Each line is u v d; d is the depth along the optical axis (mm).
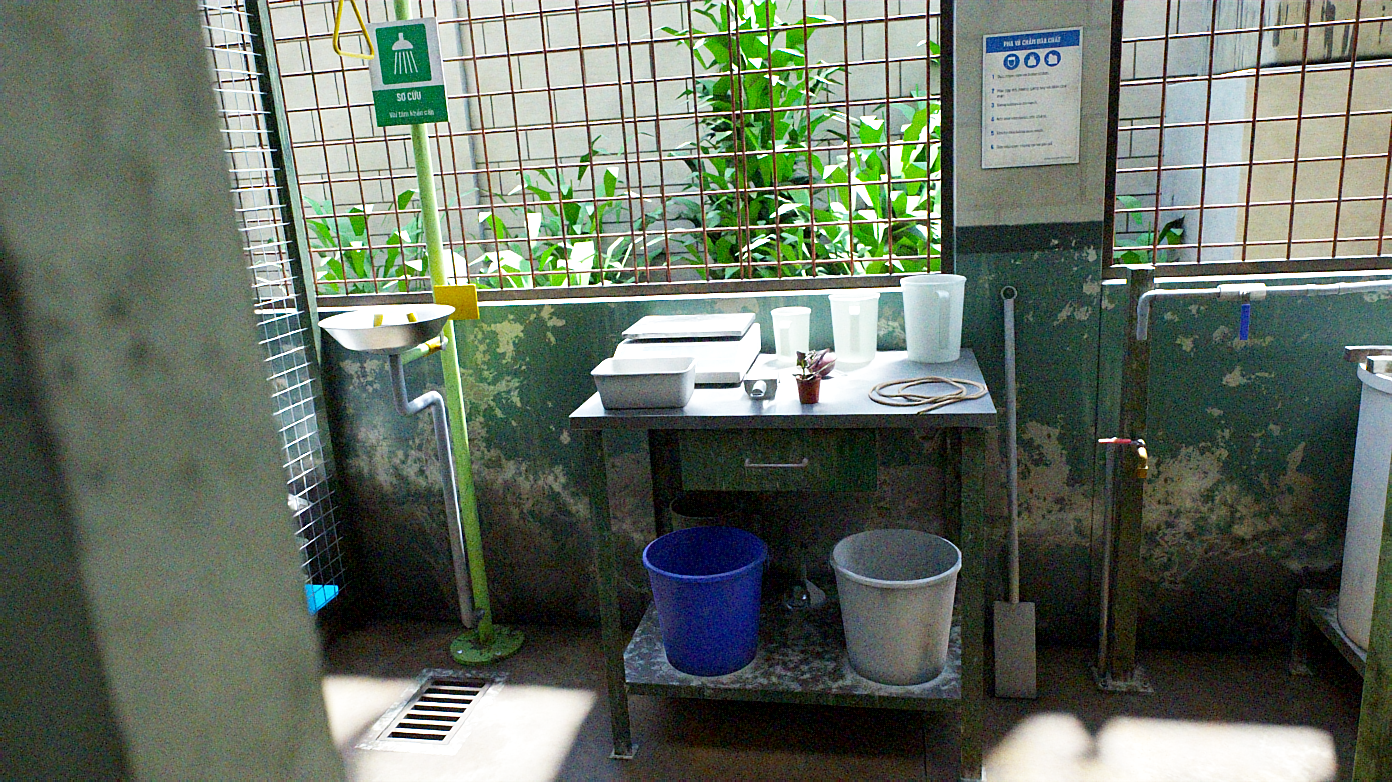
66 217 140
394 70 2358
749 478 1978
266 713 182
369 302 2777
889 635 2033
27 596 145
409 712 2461
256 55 2520
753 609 2165
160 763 156
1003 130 2261
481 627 2736
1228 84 3817
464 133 2609
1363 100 3569
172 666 159
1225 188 3869
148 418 154
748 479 1979
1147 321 2119
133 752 150
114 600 147
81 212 142
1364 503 2017
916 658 2050
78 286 141
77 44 142
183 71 163
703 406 2005
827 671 2154
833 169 3309
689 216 4912
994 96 2246
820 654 2228
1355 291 2033
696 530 2337
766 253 4542
